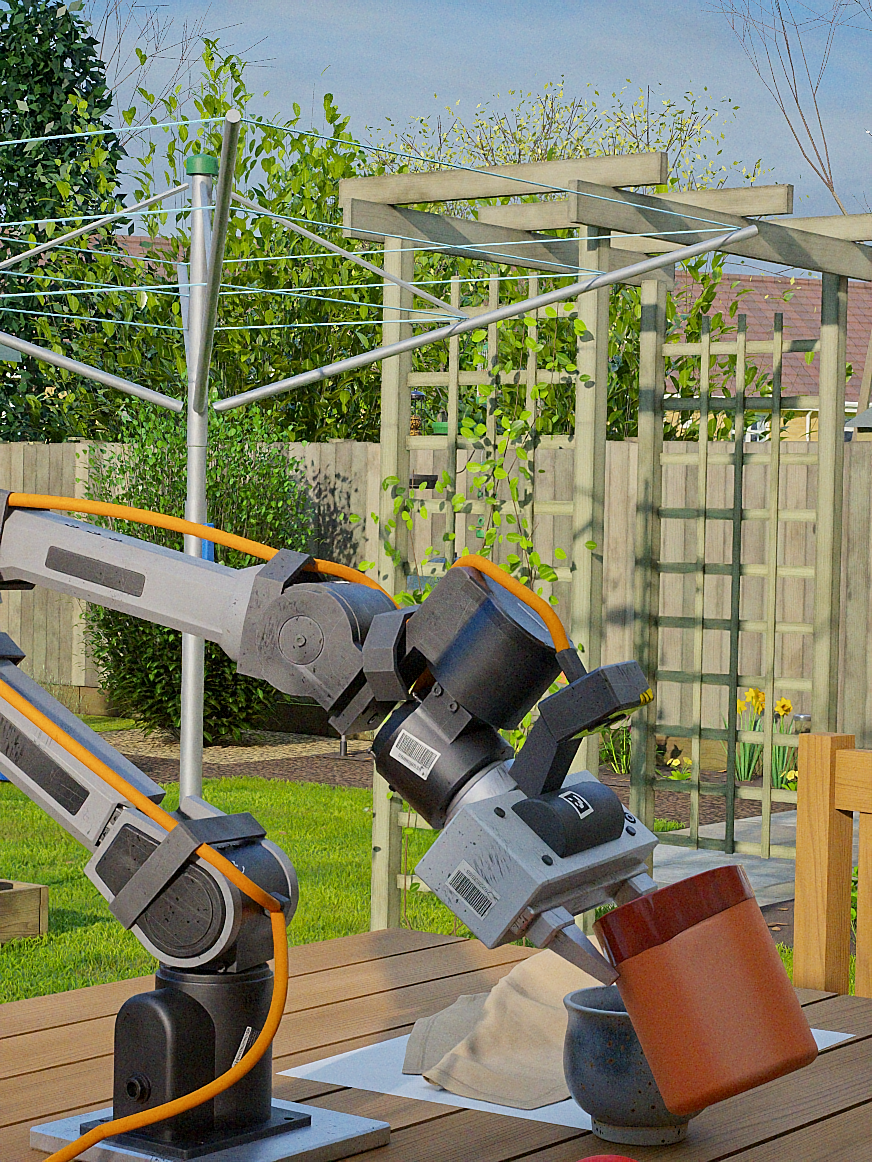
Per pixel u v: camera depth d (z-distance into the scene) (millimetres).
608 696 1187
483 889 1174
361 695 1252
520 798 1218
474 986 1785
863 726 10217
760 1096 1459
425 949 1943
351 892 6956
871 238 6191
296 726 12088
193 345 4446
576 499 5373
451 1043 1581
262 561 11072
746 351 6439
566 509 5429
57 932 6146
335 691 1245
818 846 2258
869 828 2236
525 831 1192
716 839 6506
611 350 12396
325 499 11968
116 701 11610
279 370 14212
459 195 5573
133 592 1299
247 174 15284
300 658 1252
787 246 5963
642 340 6595
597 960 1170
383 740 1245
